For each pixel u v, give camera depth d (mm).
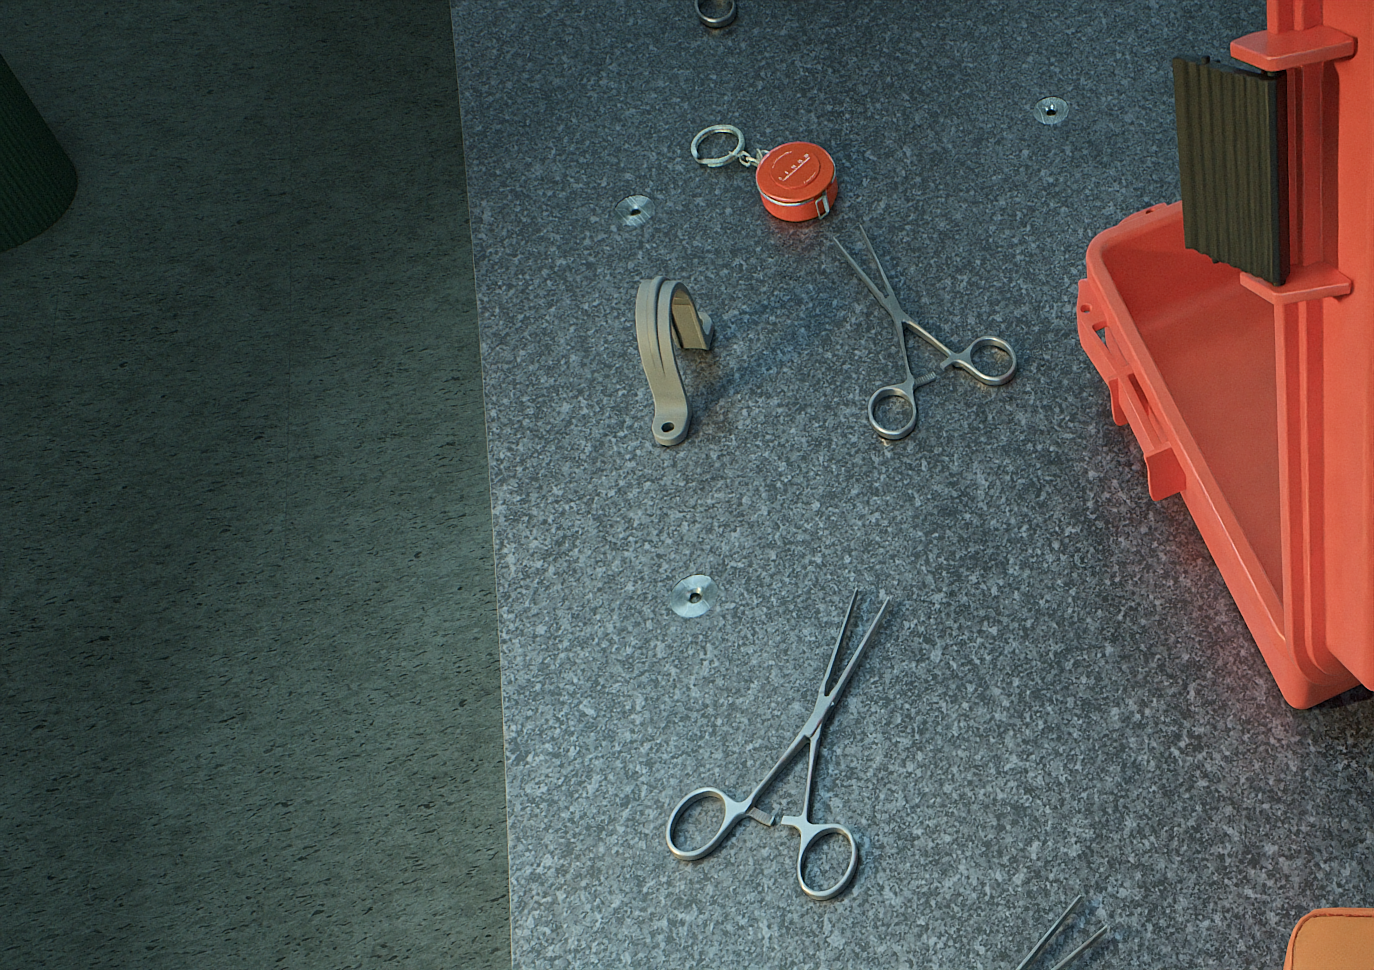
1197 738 491
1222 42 715
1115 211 652
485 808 1637
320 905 1577
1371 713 492
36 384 2019
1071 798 480
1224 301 610
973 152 679
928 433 581
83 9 2470
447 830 1623
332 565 1845
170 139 2304
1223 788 478
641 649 524
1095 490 559
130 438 1967
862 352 609
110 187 2240
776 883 467
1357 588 403
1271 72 334
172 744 1700
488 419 592
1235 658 509
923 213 657
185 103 2351
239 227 2198
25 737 1710
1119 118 688
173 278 2137
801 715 505
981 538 548
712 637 526
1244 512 544
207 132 2315
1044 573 537
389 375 2032
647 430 587
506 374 606
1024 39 725
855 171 675
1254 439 565
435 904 1571
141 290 2122
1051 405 586
